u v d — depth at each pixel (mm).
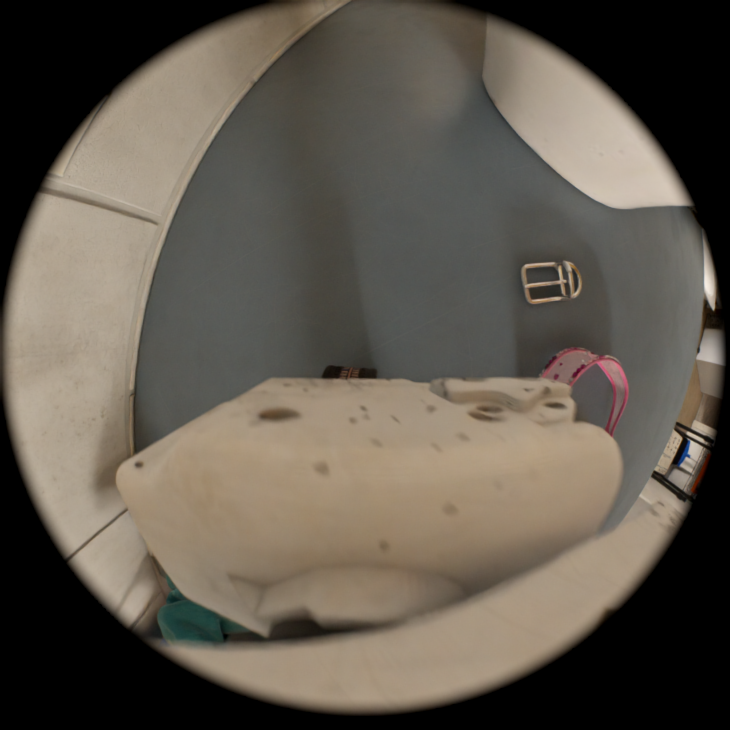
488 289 190
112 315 174
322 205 190
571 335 188
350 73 164
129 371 224
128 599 183
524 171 170
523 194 174
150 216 176
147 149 123
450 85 159
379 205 187
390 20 138
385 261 193
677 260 152
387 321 200
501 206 178
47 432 103
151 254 201
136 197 144
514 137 164
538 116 117
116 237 144
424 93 164
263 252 199
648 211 151
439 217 185
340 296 199
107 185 106
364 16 137
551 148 138
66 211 79
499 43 77
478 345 197
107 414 193
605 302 179
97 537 156
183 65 83
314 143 181
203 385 220
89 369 158
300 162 185
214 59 104
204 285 206
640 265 166
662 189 70
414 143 175
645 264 165
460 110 164
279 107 176
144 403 232
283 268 199
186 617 161
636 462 197
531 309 189
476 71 150
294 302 203
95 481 171
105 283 153
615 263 172
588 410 195
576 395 195
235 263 202
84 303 134
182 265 205
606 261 173
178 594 197
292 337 207
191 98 123
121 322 190
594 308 182
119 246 153
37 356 89
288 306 204
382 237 191
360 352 204
